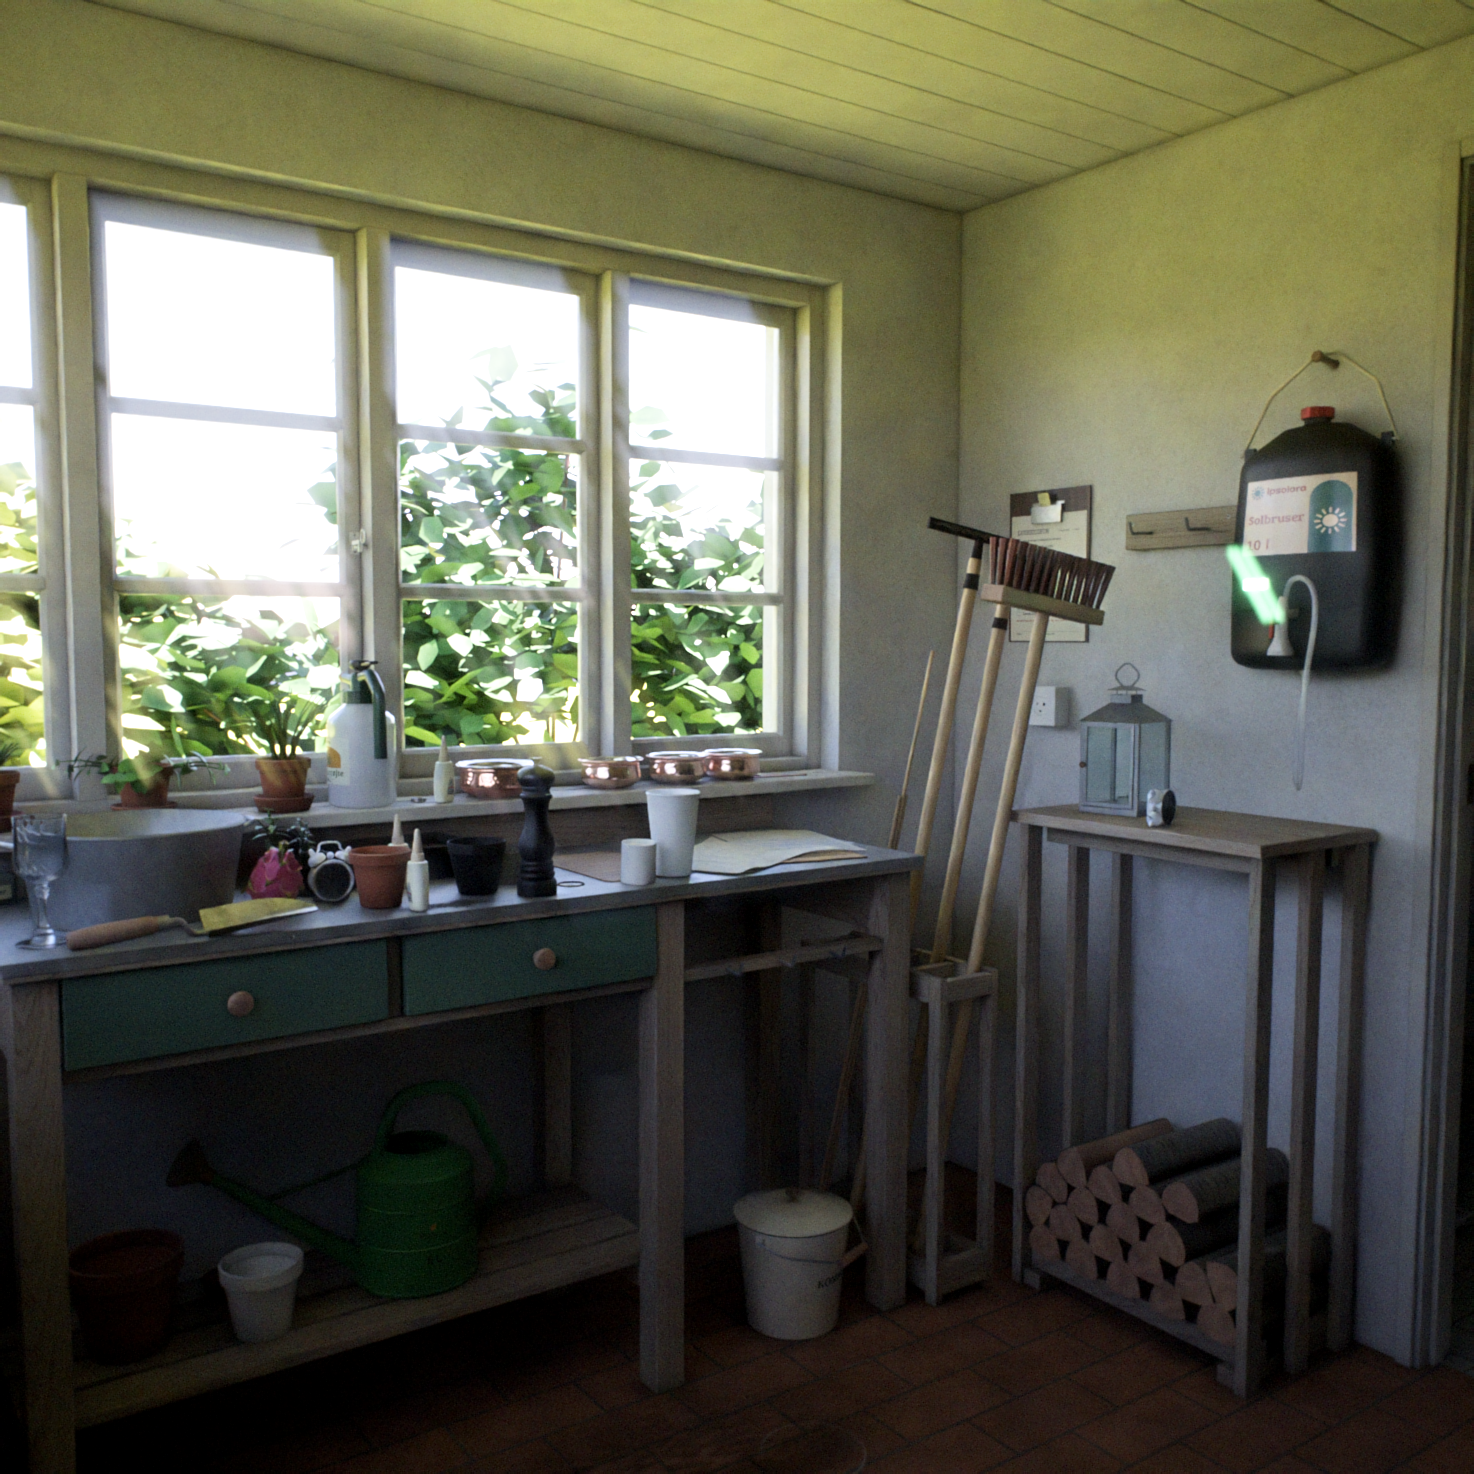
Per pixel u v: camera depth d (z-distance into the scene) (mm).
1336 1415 2220
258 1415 2214
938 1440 2148
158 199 2272
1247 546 2454
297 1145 2389
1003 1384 2310
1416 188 2278
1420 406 2288
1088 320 2848
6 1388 1905
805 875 2357
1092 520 2862
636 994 2766
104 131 2114
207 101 2196
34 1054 1706
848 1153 2978
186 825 2103
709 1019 2872
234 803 2349
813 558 3026
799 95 2445
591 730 2797
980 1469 2074
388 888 2004
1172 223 2670
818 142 2676
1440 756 2285
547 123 2533
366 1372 2344
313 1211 2413
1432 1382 2319
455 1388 2295
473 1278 2231
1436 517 2262
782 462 3027
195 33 2180
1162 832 2325
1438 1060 2332
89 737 2213
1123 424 2787
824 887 2696
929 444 3118
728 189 2767
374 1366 2363
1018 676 3051
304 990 1886
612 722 2765
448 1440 2146
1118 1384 2311
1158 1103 2788
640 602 2850
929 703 3169
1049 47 2244
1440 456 2252
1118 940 2772
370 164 2352
